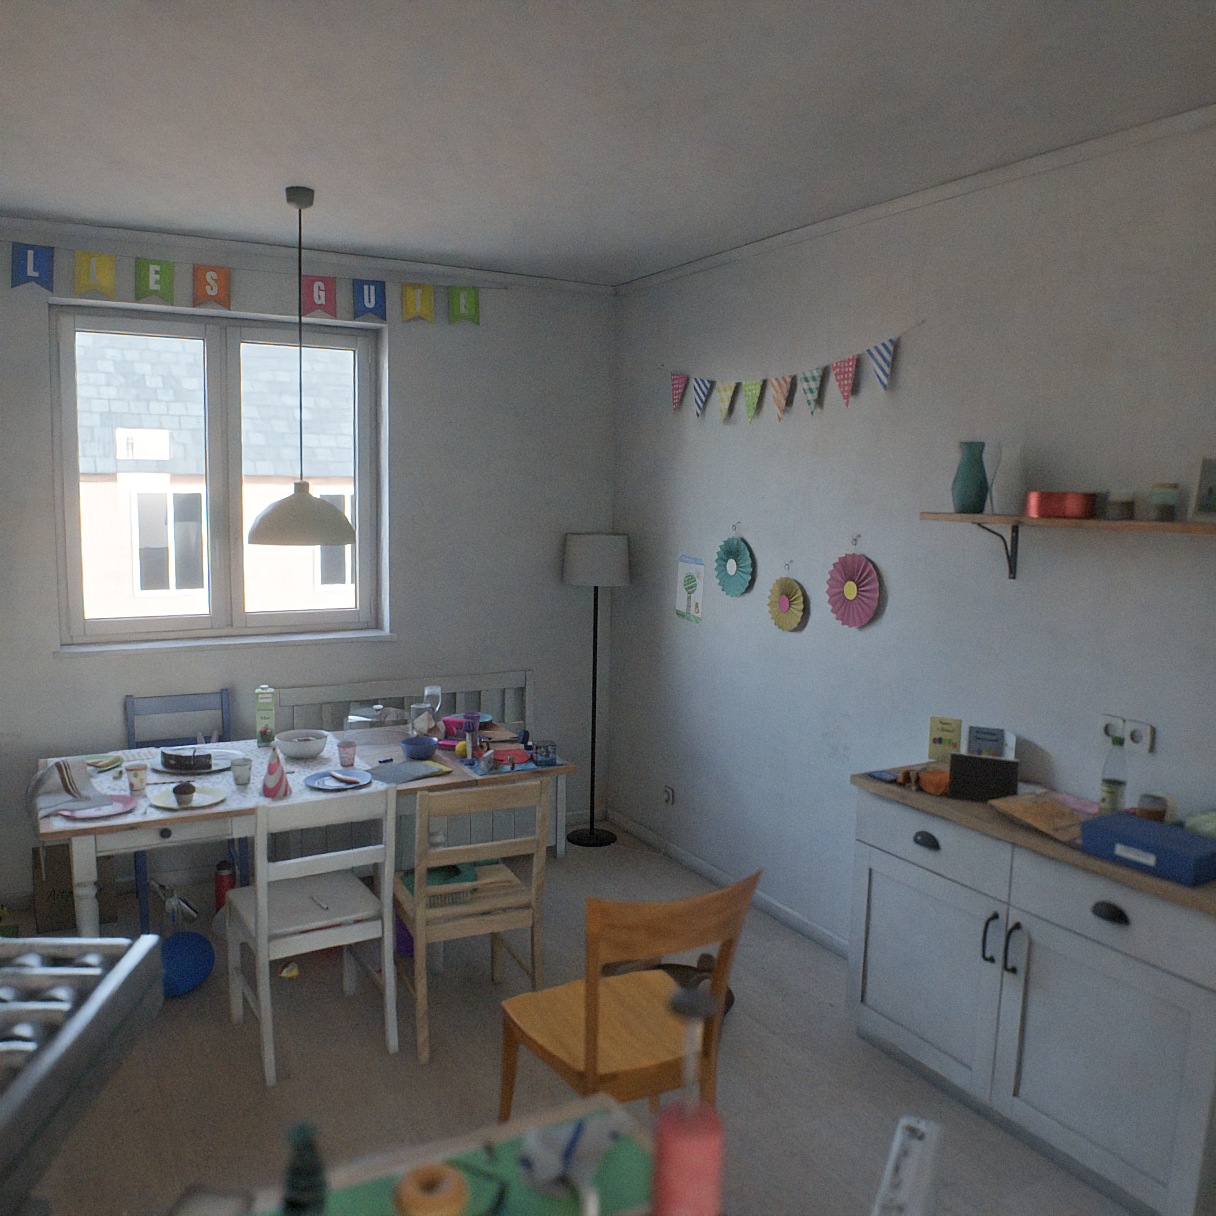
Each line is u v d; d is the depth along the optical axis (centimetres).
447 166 323.2
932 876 295.1
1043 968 263.1
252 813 323.5
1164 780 275.6
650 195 352.5
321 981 364.4
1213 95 245.2
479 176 333.6
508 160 316.5
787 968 382.3
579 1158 137.5
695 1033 117.1
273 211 378.6
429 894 319.8
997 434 319.8
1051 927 259.7
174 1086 296.0
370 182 341.3
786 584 410.0
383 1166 136.1
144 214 382.2
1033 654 311.8
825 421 389.3
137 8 212.0
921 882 298.9
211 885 449.0
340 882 339.8
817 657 399.4
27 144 299.5
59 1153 262.6
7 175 330.3
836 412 383.7
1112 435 284.9
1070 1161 262.9
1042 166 298.6
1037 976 264.8
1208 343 259.2
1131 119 264.7
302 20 219.0
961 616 336.0
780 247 406.6
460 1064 313.5
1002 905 273.3
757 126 281.9
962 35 219.8
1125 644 284.4
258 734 396.4
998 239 315.3
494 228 402.0
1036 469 307.8
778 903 425.6
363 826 443.4
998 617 322.8
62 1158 260.6
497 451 498.2
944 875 291.0
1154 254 270.7
